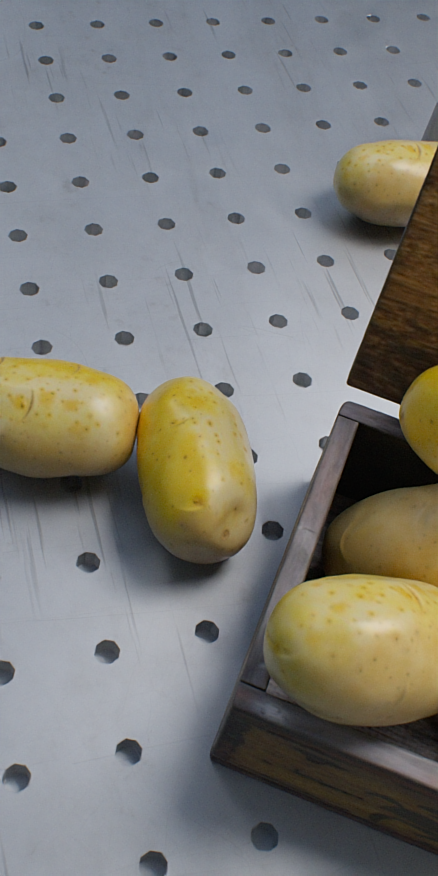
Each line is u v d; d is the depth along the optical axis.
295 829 0.412
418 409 0.413
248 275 0.619
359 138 0.727
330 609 0.344
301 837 0.410
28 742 0.419
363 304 0.617
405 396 0.427
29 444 0.462
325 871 0.403
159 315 0.586
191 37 0.781
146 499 0.459
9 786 0.418
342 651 0.335
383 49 0.810
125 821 0.405
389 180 0.617
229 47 0.779
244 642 0.462
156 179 0.671
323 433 0.547
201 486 0.440
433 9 0.864
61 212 0.631
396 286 0.437
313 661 0.336
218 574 0.483
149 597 0.470
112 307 0.585
